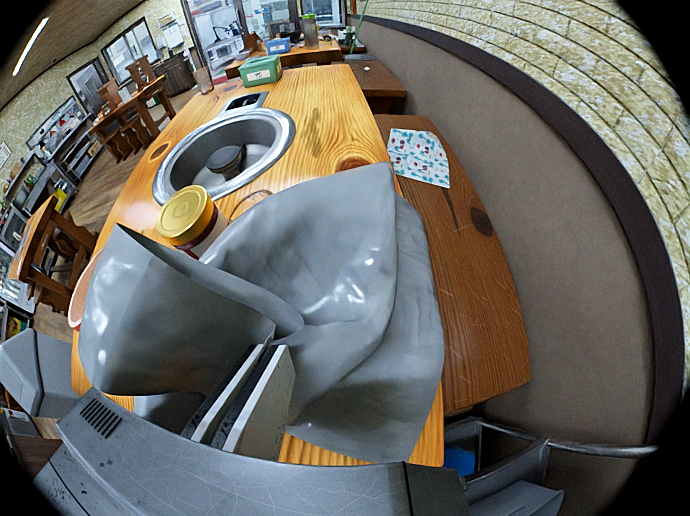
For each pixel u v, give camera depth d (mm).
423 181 713
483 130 605
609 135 139
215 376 88
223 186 359
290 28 2368
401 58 1131
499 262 552
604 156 166
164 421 60
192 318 61
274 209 130
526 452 200
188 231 191
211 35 3255
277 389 70
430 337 200
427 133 752
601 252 224
